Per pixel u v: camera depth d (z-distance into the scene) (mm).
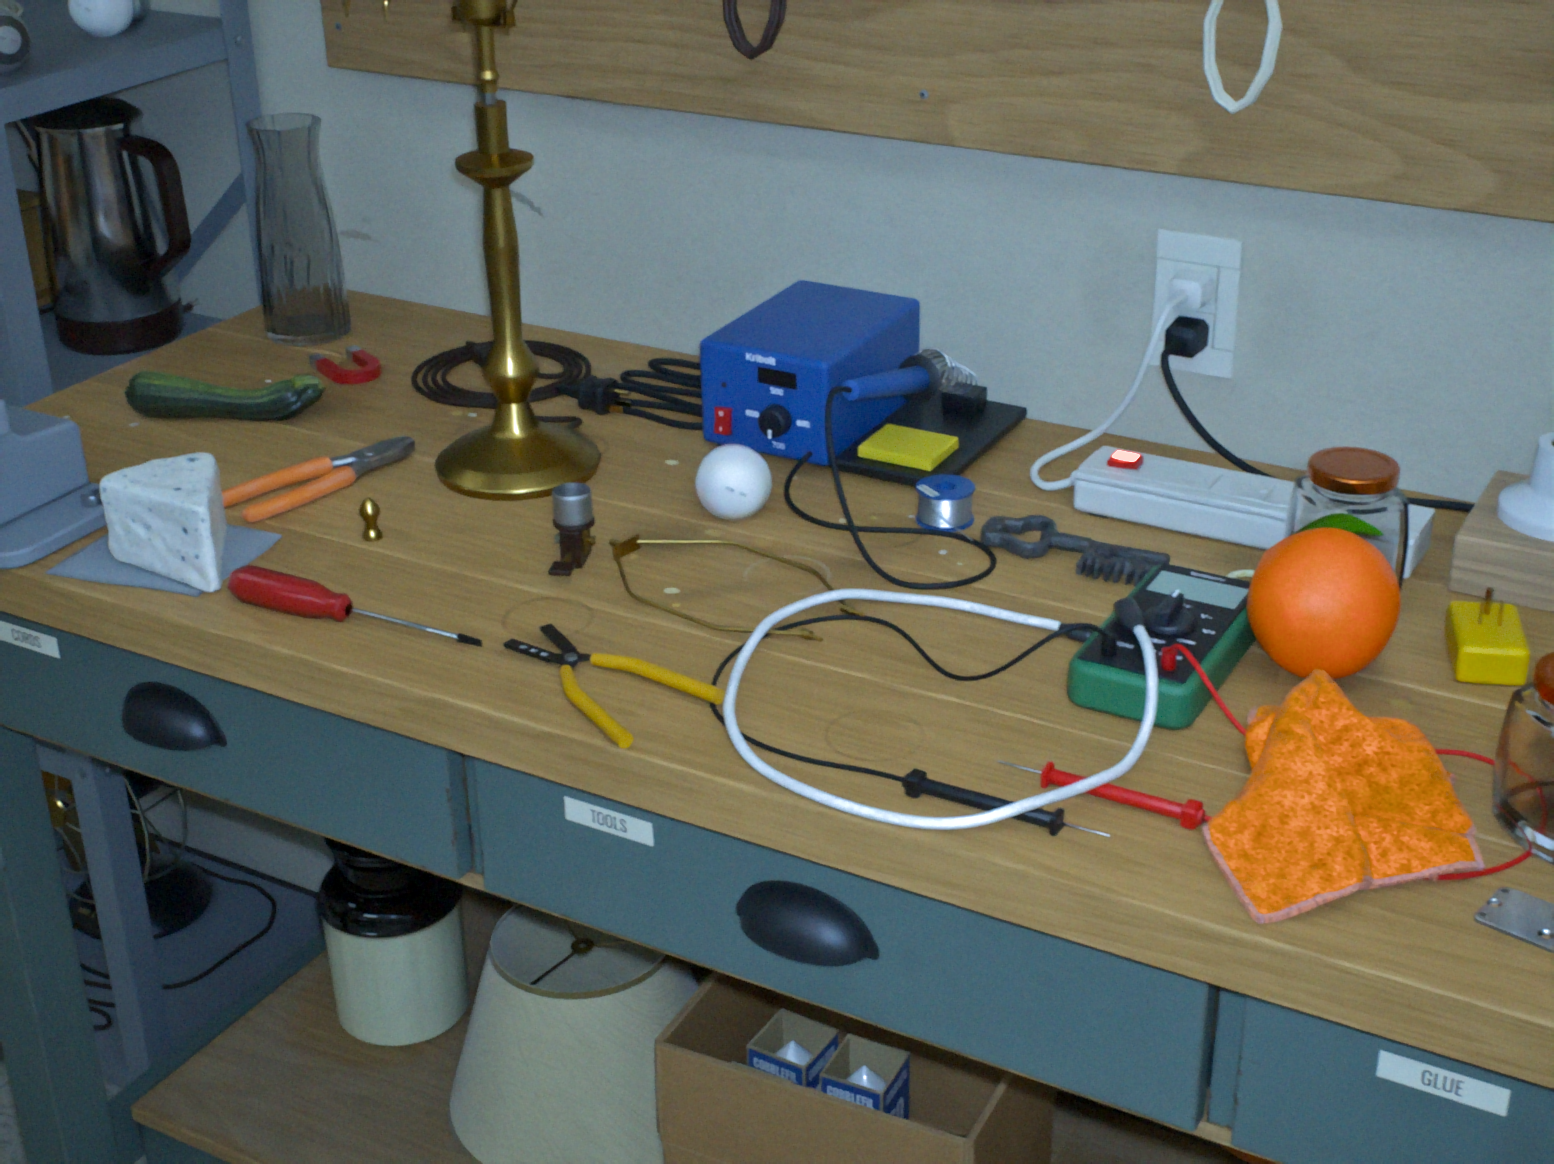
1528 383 1567
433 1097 2041
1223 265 1645
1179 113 1588
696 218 1884
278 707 1514
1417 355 1601
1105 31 1591
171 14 2075
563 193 1948
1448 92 1483
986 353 1790
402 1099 2039
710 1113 1799
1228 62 1553
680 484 1668
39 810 1854
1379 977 1093
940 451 1658
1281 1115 1207
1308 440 1674
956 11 1646
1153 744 1301
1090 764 1281
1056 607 1468
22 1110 1983
